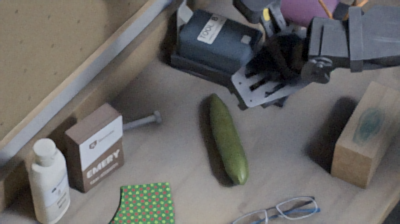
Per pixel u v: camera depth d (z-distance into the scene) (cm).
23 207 151.6
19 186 151.8
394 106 155.0
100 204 152.2
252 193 153.8
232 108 163.6
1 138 140.5
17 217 150.5
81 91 157.3
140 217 150.3
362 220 151.2
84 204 152.1
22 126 143.2
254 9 130.2
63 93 154.1
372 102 155.4
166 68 168.5
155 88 165.9
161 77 167.3
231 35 164.0
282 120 162.3
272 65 133.4
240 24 165.6
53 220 148.9
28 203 152.0
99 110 148.6
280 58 131.9
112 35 152.8
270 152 158.5
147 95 165.0
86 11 144.0
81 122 147.2
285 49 130.9
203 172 156.0
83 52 148.4
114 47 160.8
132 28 162.8
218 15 166.8
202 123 161.7
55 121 153.7
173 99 164.5
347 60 122.5
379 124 152.9
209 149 158.7
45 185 142.6
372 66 124.7
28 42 135.4
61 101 154.7
